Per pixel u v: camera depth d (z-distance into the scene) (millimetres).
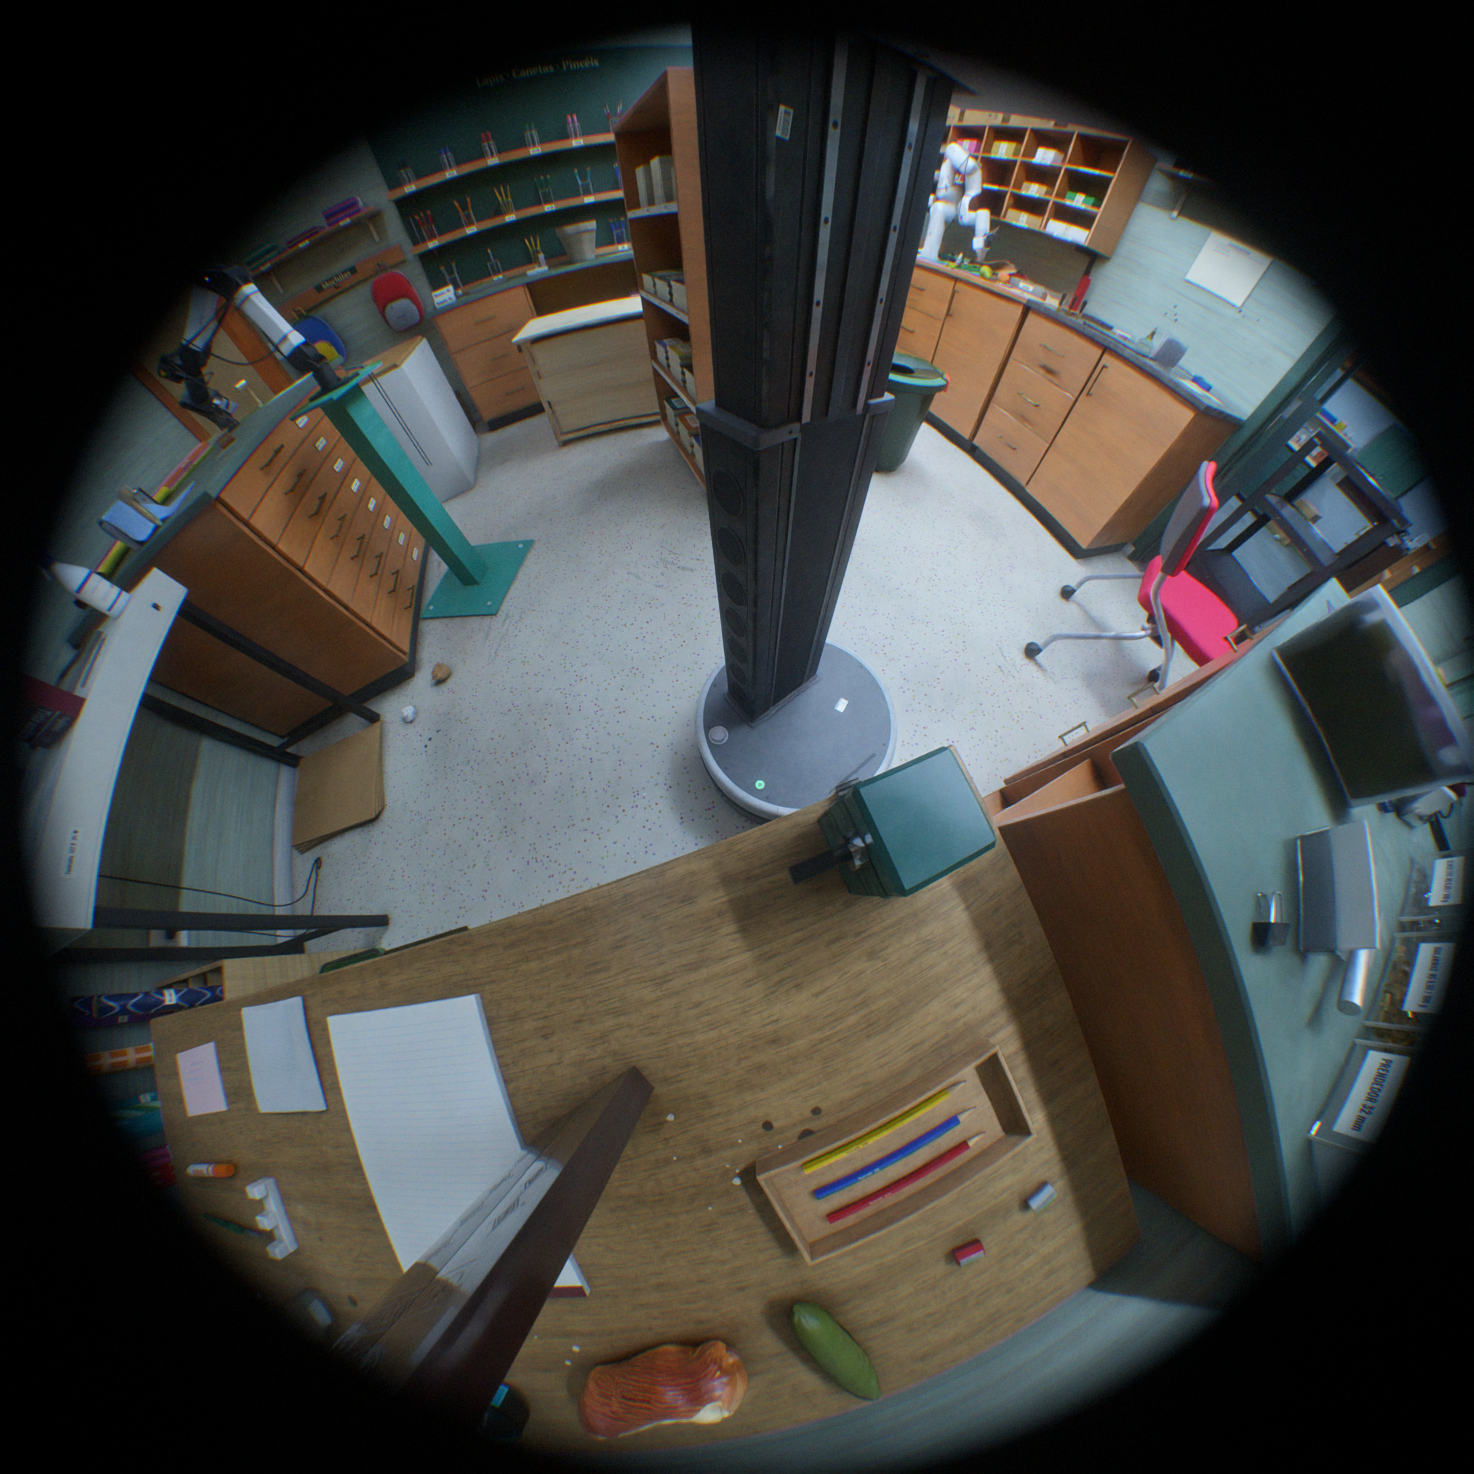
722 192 127
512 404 1849
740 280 179
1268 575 1675
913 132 90
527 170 816
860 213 140
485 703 1201
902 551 1438
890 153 104
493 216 969
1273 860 149
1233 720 187
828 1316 141
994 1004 251
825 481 384
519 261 1260
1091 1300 125
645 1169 209
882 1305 155
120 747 285
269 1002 226
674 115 296
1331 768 171
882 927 277
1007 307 1032
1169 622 815
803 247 155
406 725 1177
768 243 146
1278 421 611
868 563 1407
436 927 940
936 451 1771
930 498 1588
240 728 885
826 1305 159
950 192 871
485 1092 218
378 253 845
